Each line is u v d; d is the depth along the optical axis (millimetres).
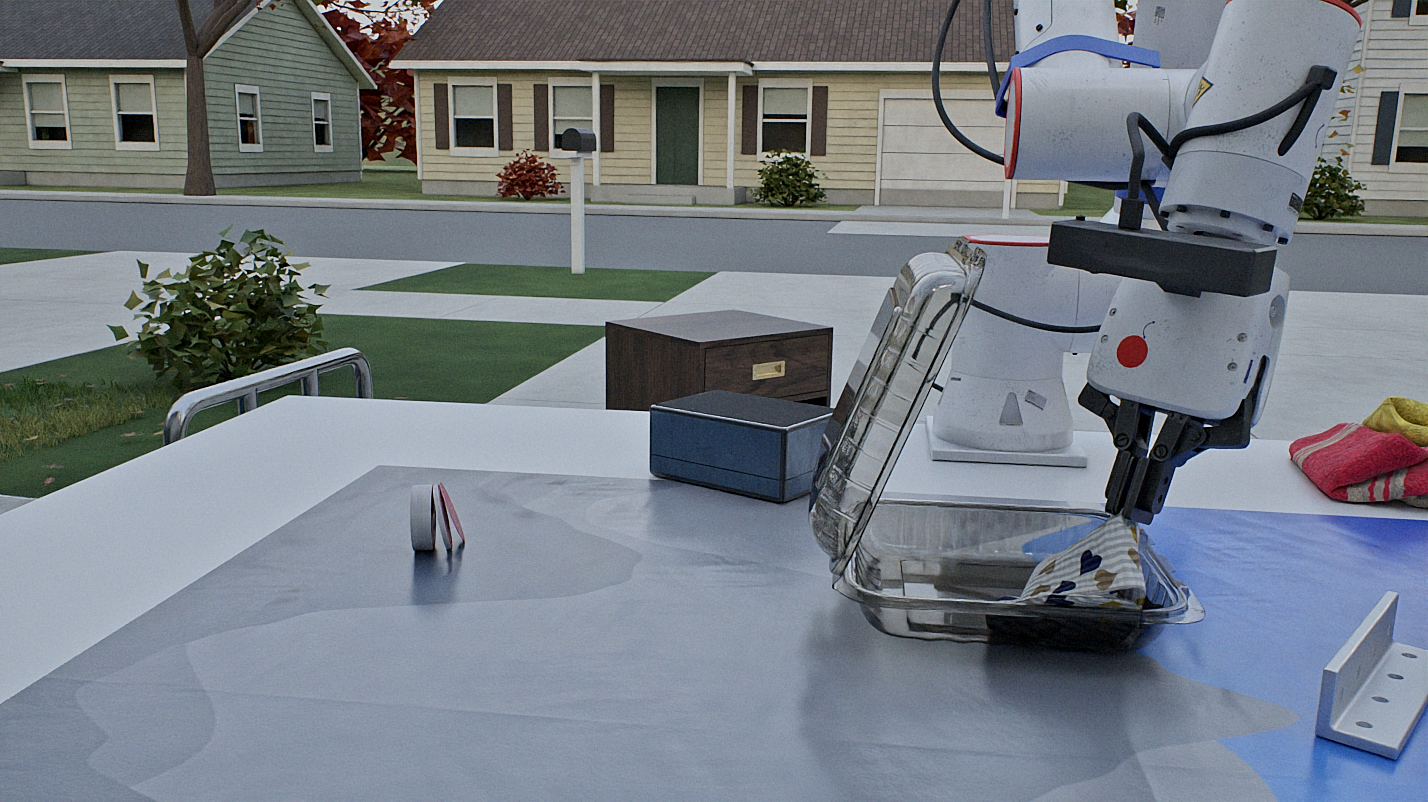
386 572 852
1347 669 639
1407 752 616
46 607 781
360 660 706
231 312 4896
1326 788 580
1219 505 1055
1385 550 937
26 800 550
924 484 1107
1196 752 613
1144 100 789
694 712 647
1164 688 686
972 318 1195
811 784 576
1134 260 662
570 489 1067
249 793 559
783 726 633
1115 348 729
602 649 727
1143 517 720
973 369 1202
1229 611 805
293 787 565
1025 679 695
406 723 630
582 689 673
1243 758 607
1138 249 660
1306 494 1095
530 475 1111
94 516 972
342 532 939
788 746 612
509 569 862
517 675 689
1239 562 903
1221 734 632
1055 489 1098
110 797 554
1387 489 1049
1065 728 636
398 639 737
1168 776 589
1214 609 808
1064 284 1160
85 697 653
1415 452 1044
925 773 588
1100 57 823
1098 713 654
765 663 711
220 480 1082
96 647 718
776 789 571
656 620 773
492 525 962
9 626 750
